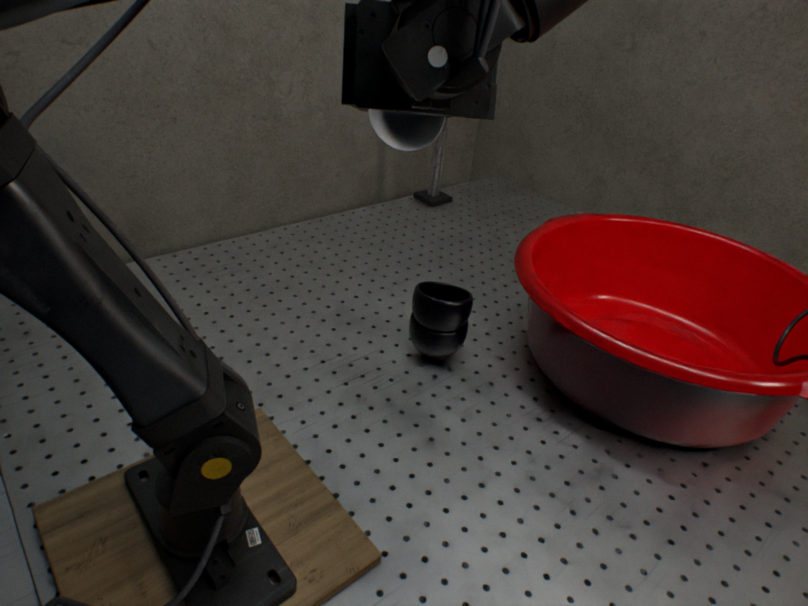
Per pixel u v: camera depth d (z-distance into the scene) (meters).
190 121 0.998
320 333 0.766
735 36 0.992
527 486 0.576
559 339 0.650
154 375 0.354
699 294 0.846
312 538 0.491
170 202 1.041
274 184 1.168
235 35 0.982
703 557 0.524
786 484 0.610
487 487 0.570
